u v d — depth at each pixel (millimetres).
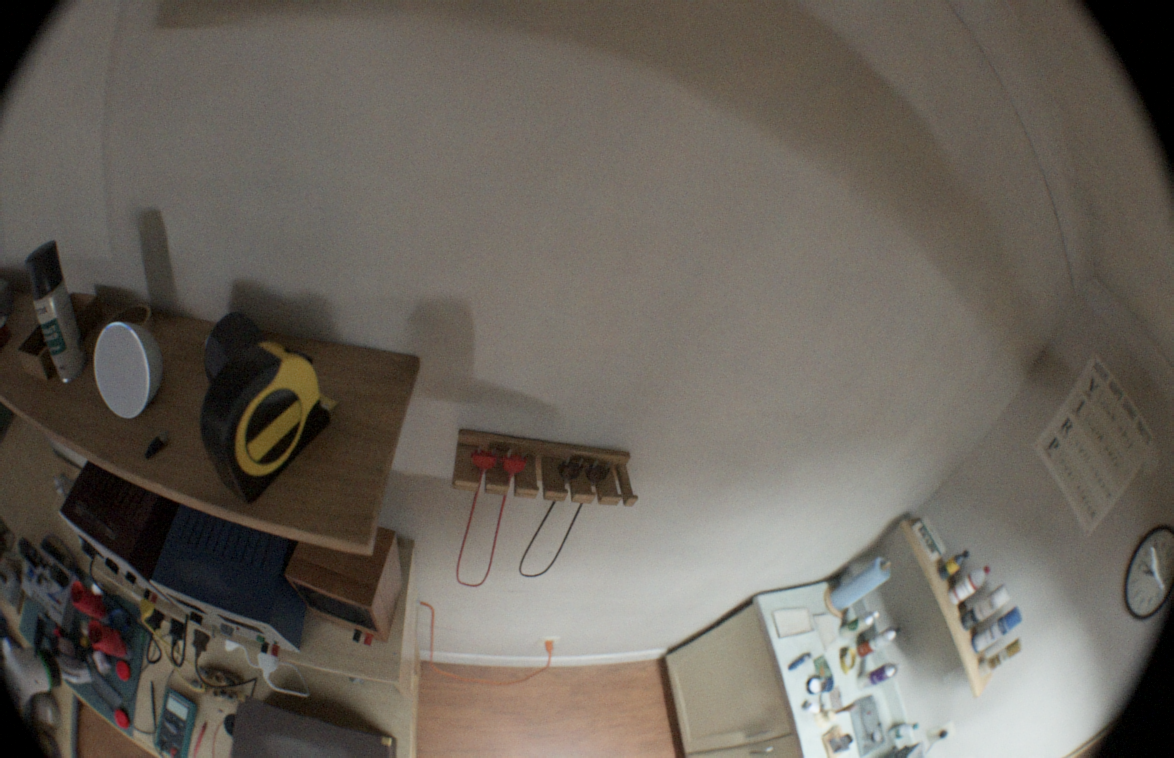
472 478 485
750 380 535
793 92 288
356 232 348
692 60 273
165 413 254
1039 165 268
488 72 271
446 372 473
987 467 810
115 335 201
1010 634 504
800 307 462
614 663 1643
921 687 757
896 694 829
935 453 815
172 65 161
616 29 253
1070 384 497
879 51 238
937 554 853
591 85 288
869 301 463
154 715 287
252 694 497
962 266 426
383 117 281
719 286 434
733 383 535
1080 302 442
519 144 318
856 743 723
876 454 736
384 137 293
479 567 816
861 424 648
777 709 913
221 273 338
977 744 379
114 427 208
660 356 491
